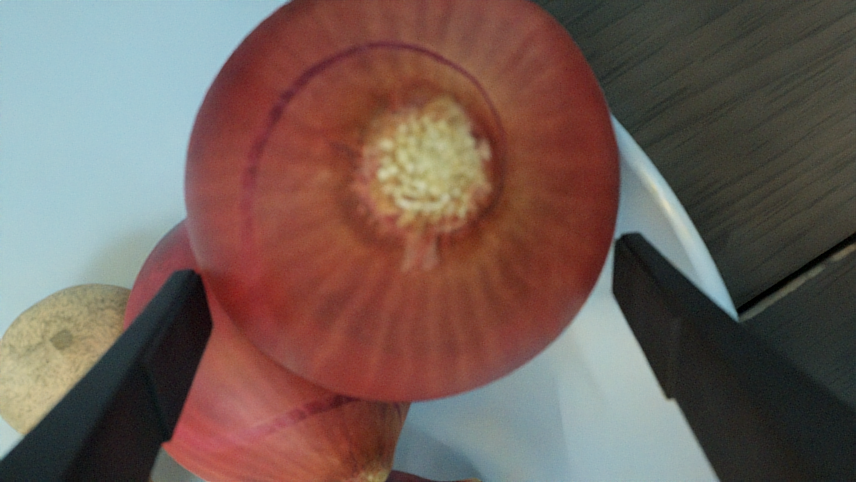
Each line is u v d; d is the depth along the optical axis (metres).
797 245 0.223
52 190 0.200
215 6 0.165
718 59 0.227
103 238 0.212
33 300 0.211
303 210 0.080
